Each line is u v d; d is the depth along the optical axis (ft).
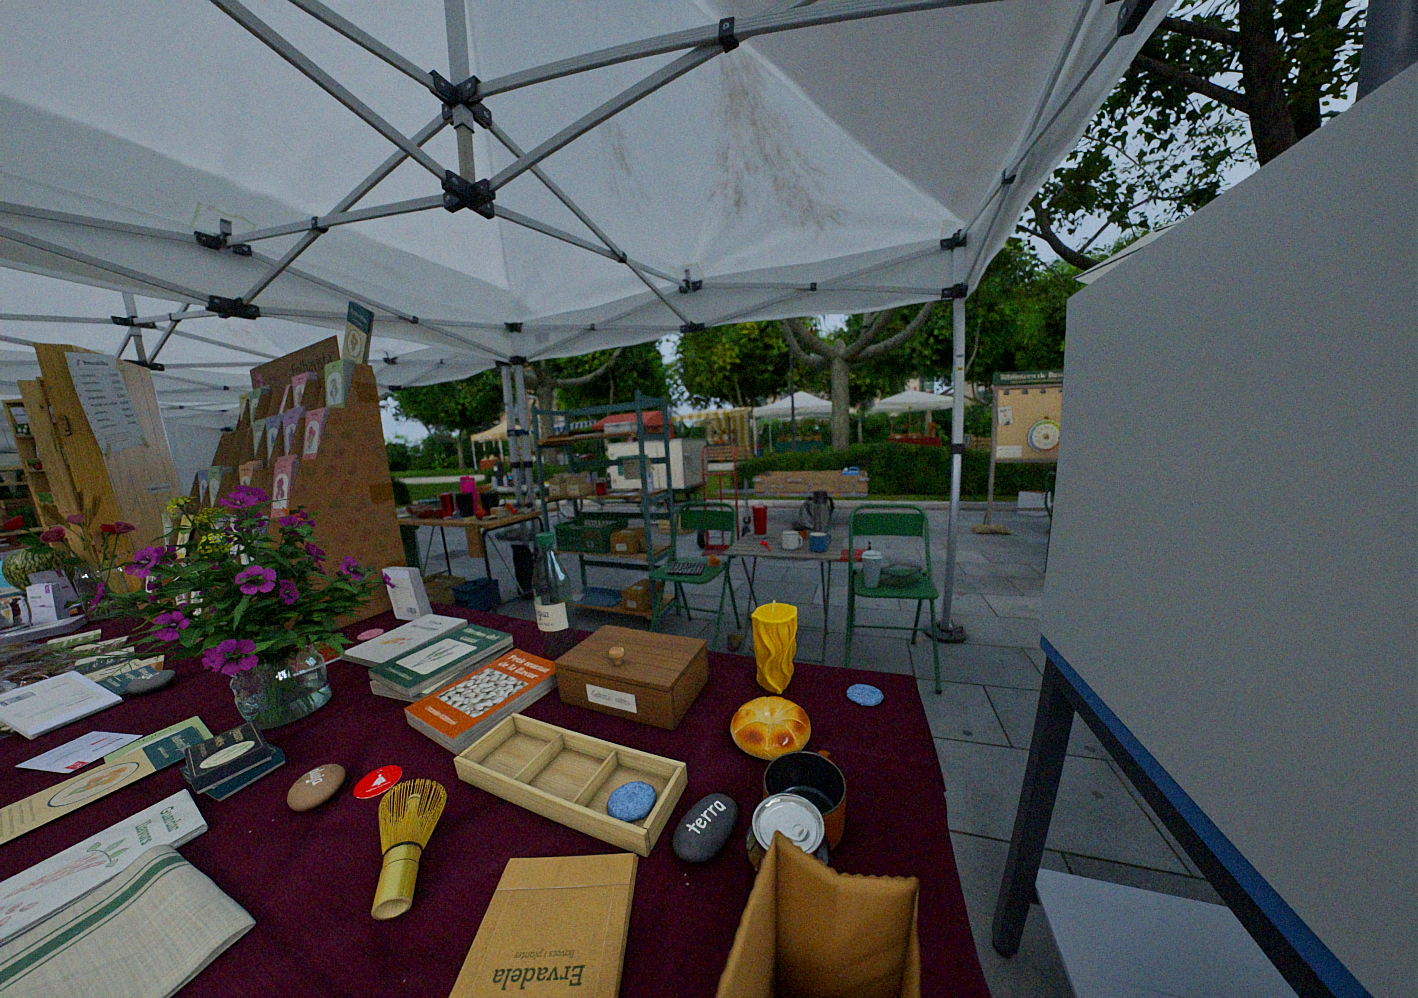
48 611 2.974
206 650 1.369
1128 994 1.674
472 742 1.603
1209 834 0.974
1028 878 2.229
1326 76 9.143
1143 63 10.439
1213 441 1.011
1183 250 1.086
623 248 6.772
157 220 3.951
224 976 0.793
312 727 1.691
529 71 2.697
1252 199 0.862
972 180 4.593
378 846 1.135
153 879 0.960
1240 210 0.896
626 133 4.845
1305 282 0.758
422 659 2.100
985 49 2.988
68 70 2.737
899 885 0.564
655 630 7.648
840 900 0.585
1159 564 1.217
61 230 3.363
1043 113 3.156
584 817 1.178
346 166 4.406
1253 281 0.875
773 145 4.851
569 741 1.554
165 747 1.518
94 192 3.490
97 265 3.522
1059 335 66.690
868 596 5.465
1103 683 1.491
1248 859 0.845
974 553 11.825
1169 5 1.805
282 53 1.883
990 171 4.318
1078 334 1.710
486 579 9.442
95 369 3.258
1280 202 0.797
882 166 4.921
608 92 4.425
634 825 1.131
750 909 0.550
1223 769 0.936
